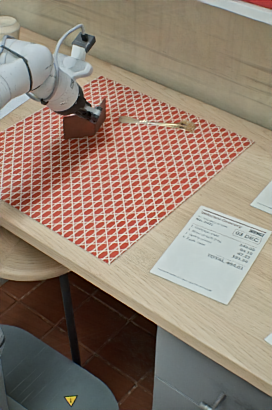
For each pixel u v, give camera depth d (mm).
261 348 1064
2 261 1561
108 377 1884
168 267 1198
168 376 1223
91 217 1299
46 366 1552
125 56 1752
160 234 1269
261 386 1029
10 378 1524
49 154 1458
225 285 1167
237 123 1578
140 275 1183
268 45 1462
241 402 1117
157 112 1604
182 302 1136
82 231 1266
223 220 1302
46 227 1276
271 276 1189
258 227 1289
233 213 1322
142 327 2026
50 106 1319
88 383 1518
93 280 1194
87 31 1799
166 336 1167
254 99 1553
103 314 2064
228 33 1513
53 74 1246
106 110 1605
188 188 1377
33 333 1999
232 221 1301
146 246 1242
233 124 1575
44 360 1565
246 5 1139
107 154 1464
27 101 1632
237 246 1246
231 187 1387
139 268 1197
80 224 1282
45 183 1378
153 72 1716
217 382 1134
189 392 1204
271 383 1014
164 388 1252
